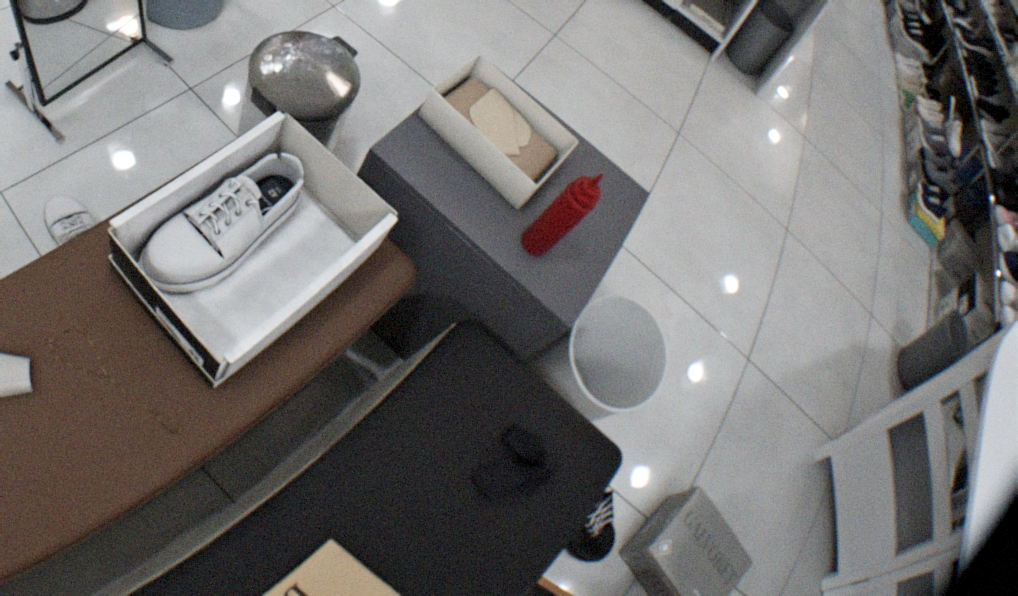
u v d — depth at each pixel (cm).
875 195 141.0
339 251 90.0
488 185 93.2
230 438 69.0
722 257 131.1
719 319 116.2
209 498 92.0
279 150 100.1
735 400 96.8
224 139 158.9
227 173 92.0
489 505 59.1
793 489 70.0
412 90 176.3
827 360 96.9
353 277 87.5
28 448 63.6
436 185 92.9
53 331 77.1
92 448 65.0
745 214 141.8
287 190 94.8
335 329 81.1
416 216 94.7
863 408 79.1
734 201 146.0
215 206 83.3
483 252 84.4
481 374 75.0
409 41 191.7
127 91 168.0
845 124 171.0
